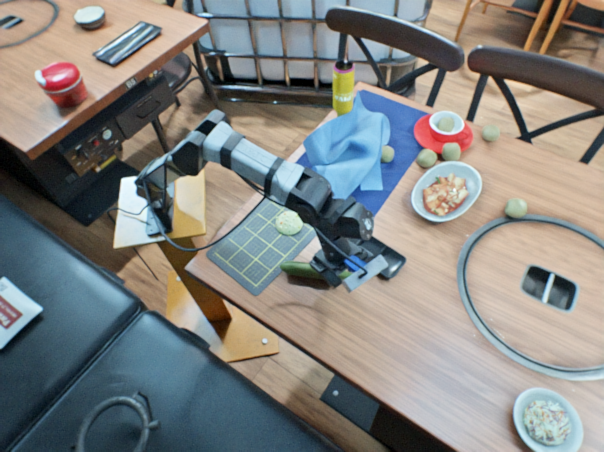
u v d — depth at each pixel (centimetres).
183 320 170.5
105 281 131.9
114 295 128.6
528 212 104.7
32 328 122.8
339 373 85.3
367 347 87.4
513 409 79.2
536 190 108.4
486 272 95.9
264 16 200.9
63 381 115.1
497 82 127.0
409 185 111.6
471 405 80.0
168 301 175.7
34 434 107.2
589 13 267.2
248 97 251.4
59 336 121.3
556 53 260.0
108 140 157.4
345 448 142.2
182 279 138.6
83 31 164.6
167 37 159.0
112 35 161.8
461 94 242.7
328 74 225.1
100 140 154.5
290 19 199.3
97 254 192.6
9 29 168.5
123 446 103.6
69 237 198.9
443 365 84.5
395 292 94.2
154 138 235.1
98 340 121.0
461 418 78.8
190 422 106.2
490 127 117.0
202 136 75.0
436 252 99.5
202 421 106.2
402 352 86.4
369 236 78.5
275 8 199.6
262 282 97.1
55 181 198.9
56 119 134.9
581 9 268.1
